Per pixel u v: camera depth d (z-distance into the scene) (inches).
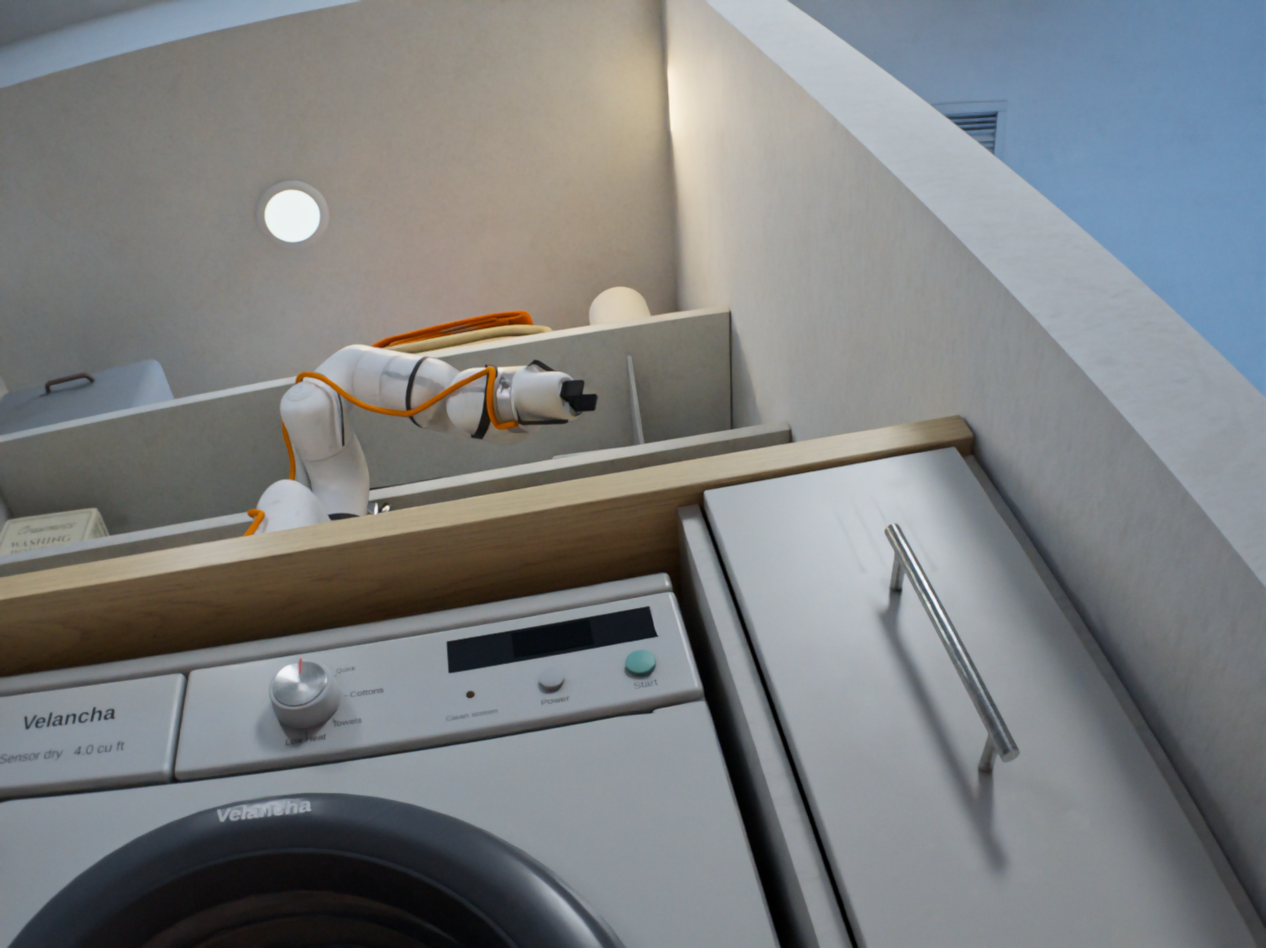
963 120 104.04
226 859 22.09
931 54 98.65
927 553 28.66
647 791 25.25
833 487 31.20
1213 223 118.34
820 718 24.48
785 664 25.92
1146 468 22.89
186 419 63.56
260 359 82.90
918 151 37.10
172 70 66.48
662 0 70.04
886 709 24.51
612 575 33.27
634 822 24.55
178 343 80.27
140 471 65.24
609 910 22.66
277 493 42.42
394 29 68.48
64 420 64.30
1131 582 24.27
